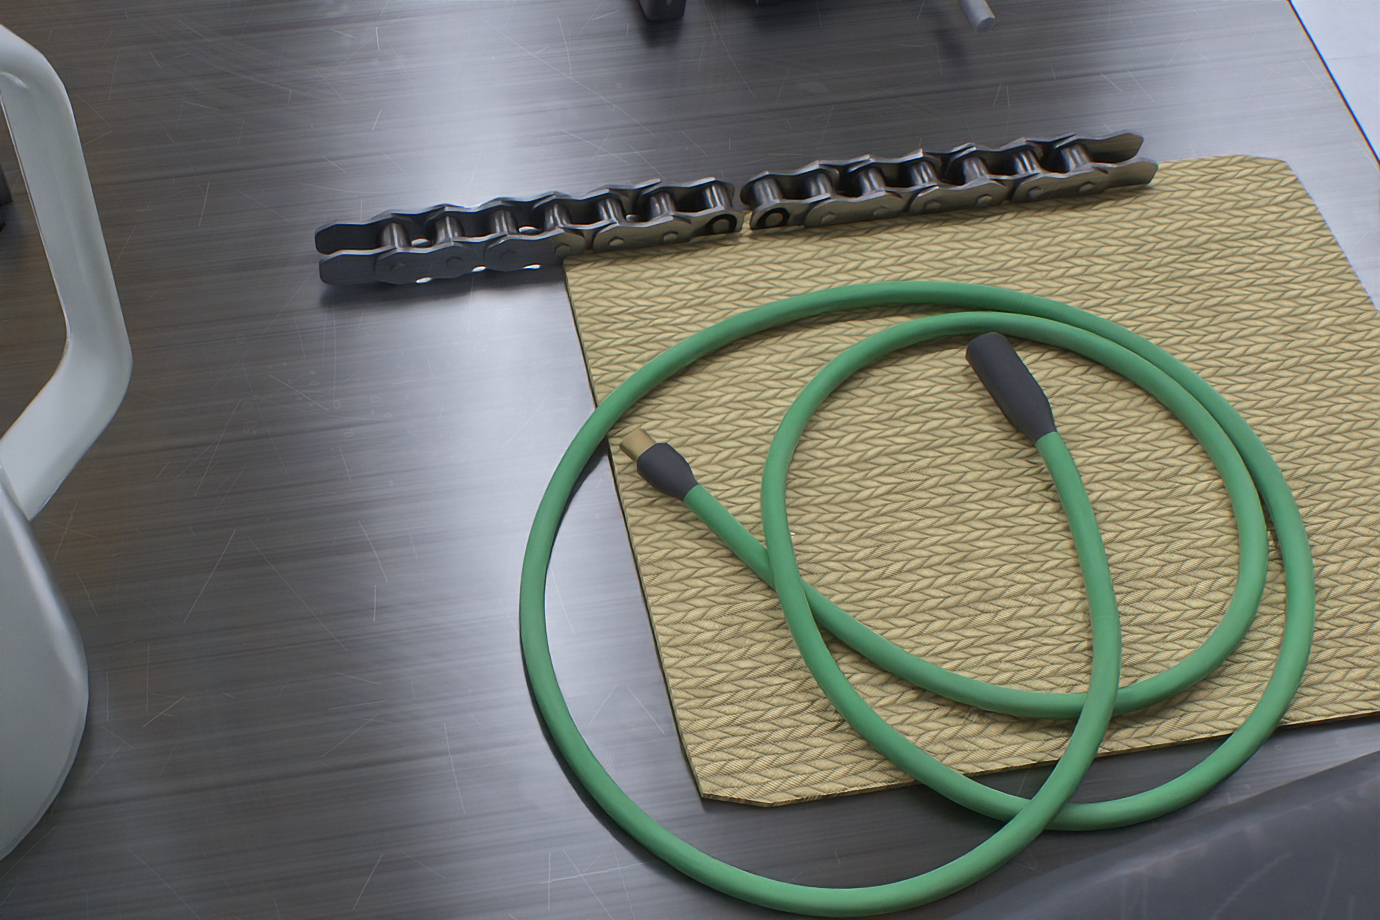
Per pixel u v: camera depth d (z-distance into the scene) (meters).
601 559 0.442
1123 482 0.452
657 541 0.440
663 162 0.520
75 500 0.451
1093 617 0.420
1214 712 0.415
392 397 0.470
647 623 0.432
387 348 0.480
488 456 0.459
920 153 0.501
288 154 0.521
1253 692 0.418
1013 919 0.150
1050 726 0.412
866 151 0.523
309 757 0.410
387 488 0.454
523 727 0.415
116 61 0.542
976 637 0.425
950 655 0.423
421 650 0.427
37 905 0.390
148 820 0.401
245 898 0.391
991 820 0.403
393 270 0.484
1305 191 0.510
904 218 0.503
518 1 0.560
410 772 0.409
